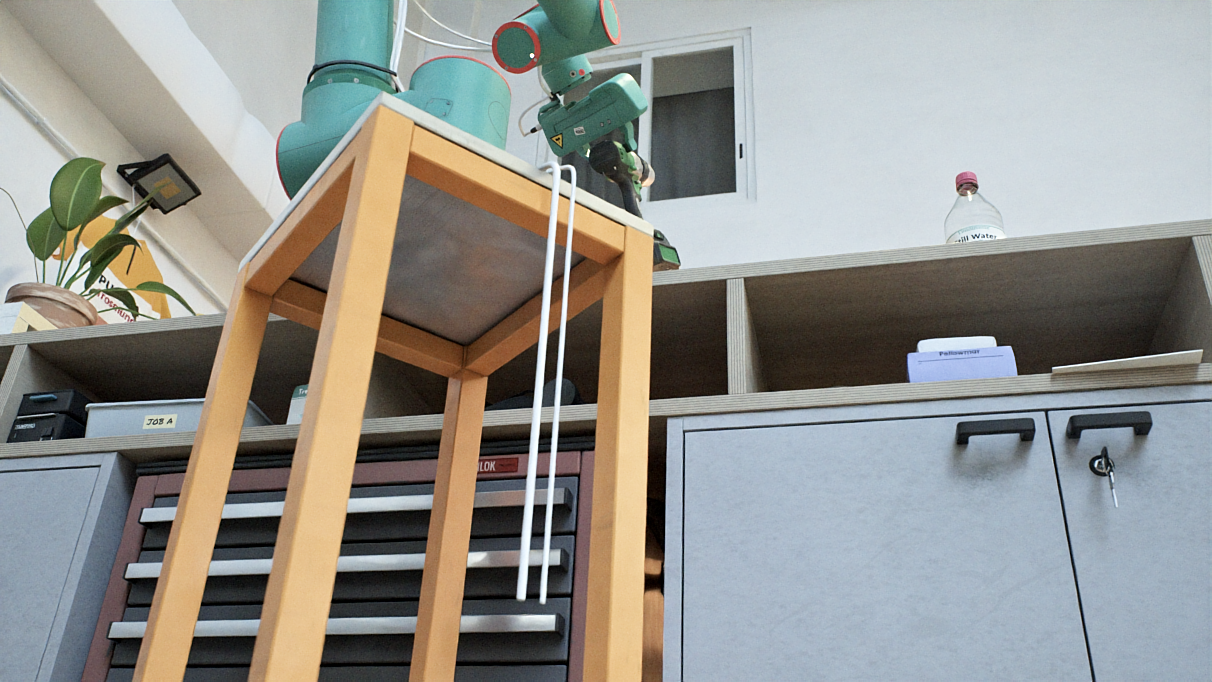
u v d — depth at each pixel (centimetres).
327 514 74.9
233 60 435.0
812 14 593.1
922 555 114.2
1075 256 128.9
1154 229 125.8
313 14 506.3
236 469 144.0
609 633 85.4
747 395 128.2
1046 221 493.0
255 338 111.4
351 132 96.7
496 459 134.6
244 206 394.8
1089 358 149.2
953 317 142.0
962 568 112.5
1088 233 127.7
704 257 530.1
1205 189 481.2
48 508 146.4
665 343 152.0
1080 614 107.6
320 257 113.2
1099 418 113.8
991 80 540.5
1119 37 534.2
